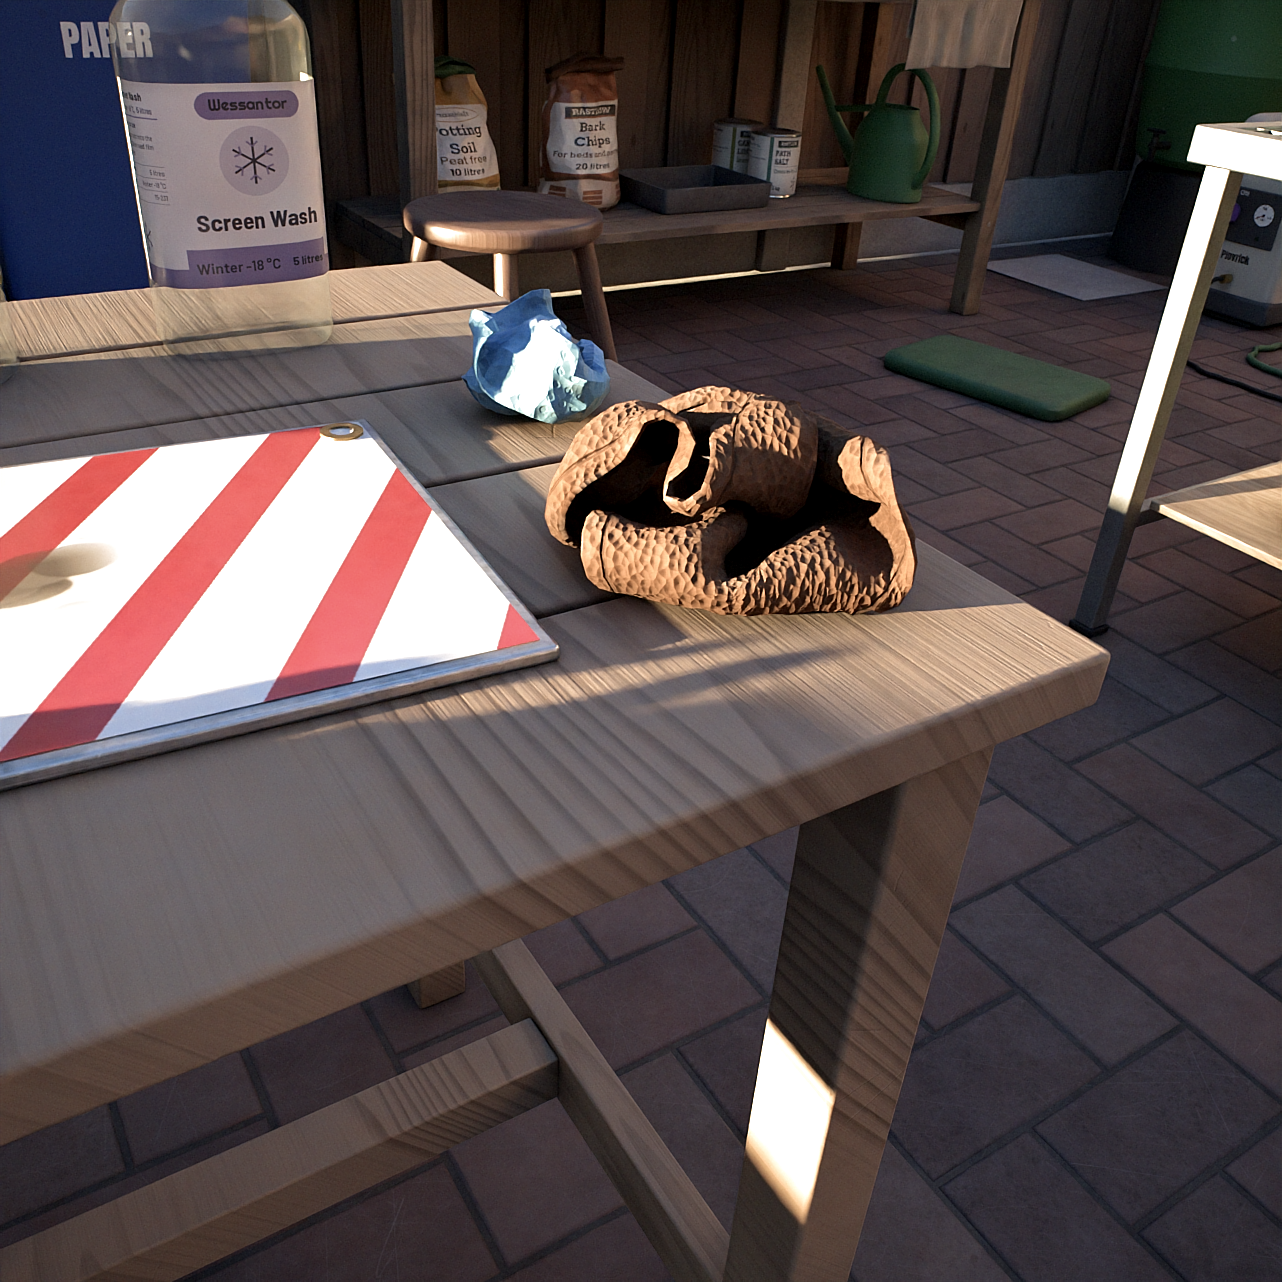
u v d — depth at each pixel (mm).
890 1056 460
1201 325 3034
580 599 383
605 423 385
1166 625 1650
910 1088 959
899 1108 942
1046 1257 839
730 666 351
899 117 2699
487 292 687
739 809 302
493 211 1683
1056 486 2059
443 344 600
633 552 366
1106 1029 1021
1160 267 3489
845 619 379
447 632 347
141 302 636
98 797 285
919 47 2409
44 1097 225
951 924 1124
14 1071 219
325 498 421
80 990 234
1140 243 3502
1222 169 1289
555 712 326
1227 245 3018
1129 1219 868
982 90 3385
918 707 337
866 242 3431
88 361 551
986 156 2792
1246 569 1823
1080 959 1091
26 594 351
